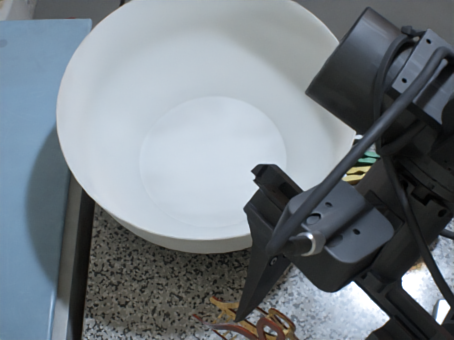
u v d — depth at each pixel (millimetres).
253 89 815
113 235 761
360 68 409
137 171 786
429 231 436
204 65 816
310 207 336
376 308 717
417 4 1955
